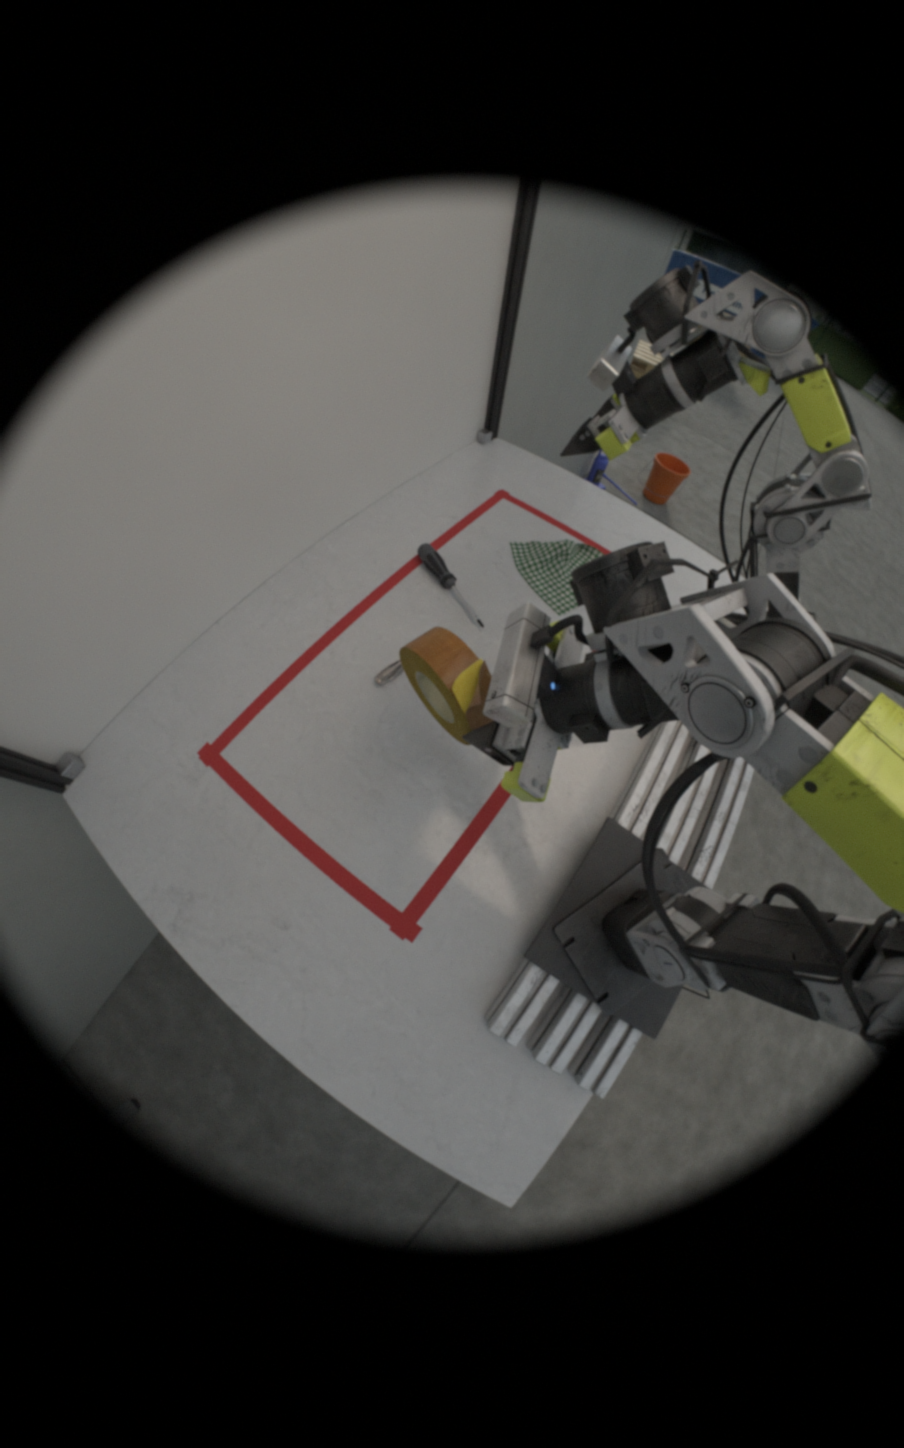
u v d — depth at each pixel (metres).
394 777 0.496
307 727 0.511
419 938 0.419
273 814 0.459
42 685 0.354
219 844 0.434
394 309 0.431
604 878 0.424
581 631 0.236
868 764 0.107
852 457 0.229
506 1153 0.318
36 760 0.383
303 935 0.405
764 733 0.134
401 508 0.713
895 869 0.098
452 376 0.630
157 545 0.401
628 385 0.314
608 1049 0.347
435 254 0.399
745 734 0.141
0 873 0.439
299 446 0.487
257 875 0.426
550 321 0.863
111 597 0.384
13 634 0.295
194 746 0.481
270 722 0.508
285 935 0.402
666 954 0.273
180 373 0.291
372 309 0.407
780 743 0.137
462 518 0.716
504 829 0.483
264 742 0.496
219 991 0.363
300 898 0.422
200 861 0.422
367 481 0.658
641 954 0.322
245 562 0.546
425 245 0.377
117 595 0.390
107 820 0.423
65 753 0.425
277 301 0.311
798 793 0.132
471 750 0.522
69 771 0.422
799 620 0.158
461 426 0.768
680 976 0.262
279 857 0.438
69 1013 0.744
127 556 0.374
